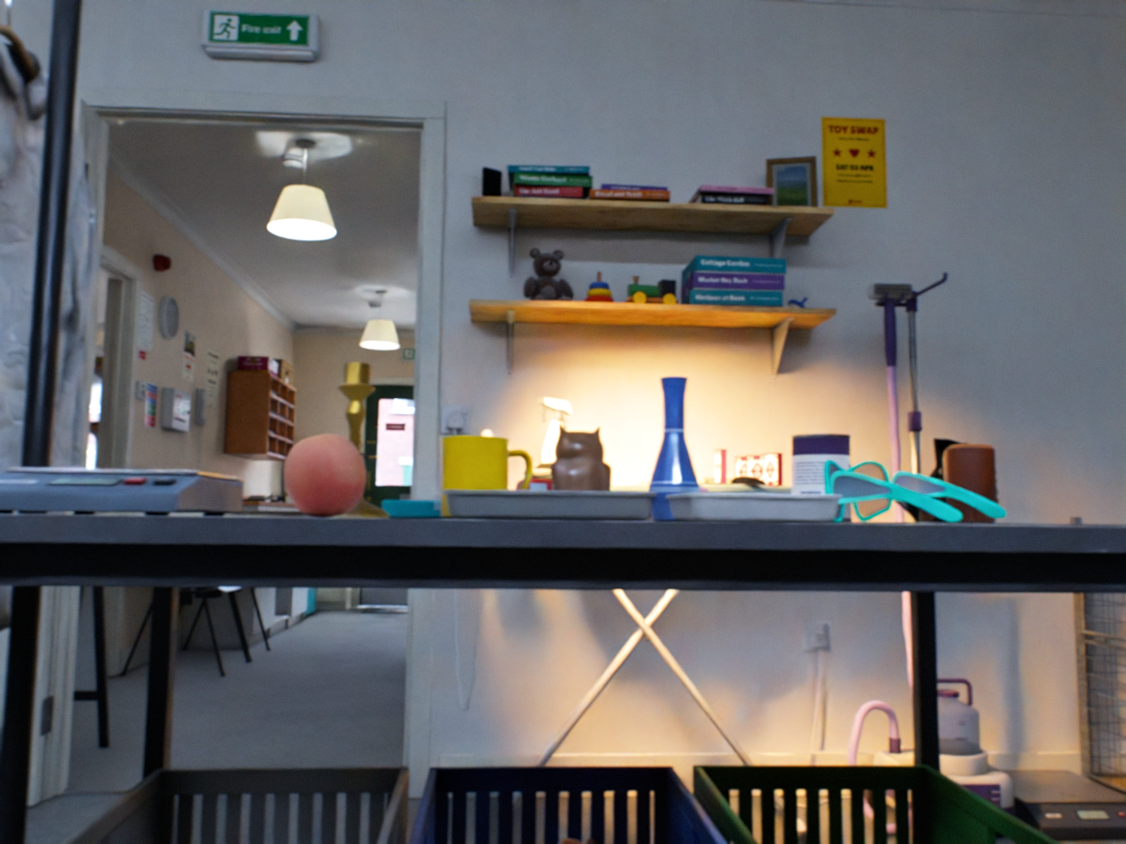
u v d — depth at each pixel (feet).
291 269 22.569
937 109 10.306
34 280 3.890
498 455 3.711
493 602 9.456
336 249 20.846
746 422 9.811
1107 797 8.576
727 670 9.536
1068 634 9.801
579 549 3.016
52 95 3.956
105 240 15.424
